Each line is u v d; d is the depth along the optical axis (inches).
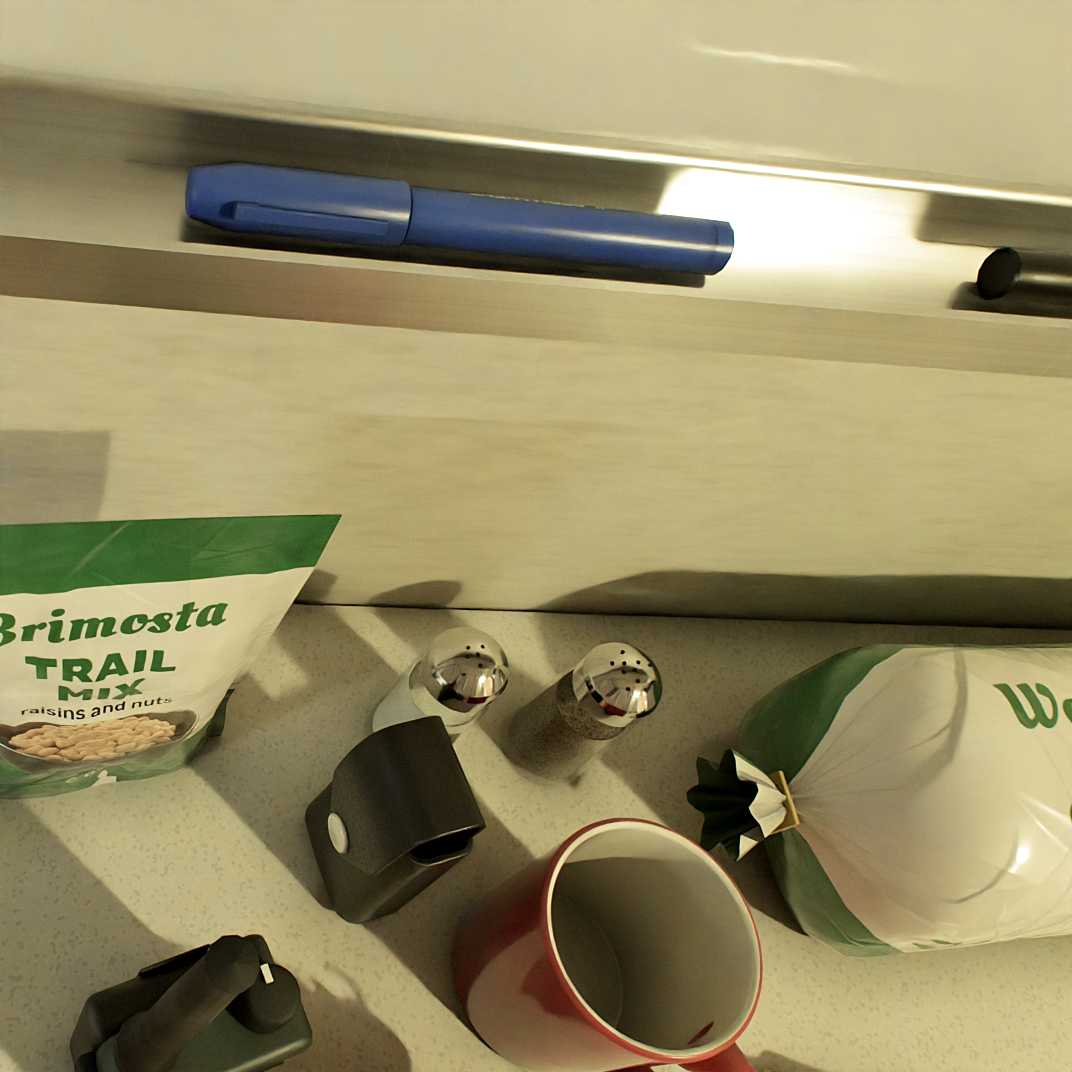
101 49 9.50
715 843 17.42
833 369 14.94
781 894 19.00
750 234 11.40
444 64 9.82
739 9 9.52
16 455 15.68
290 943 17.08
